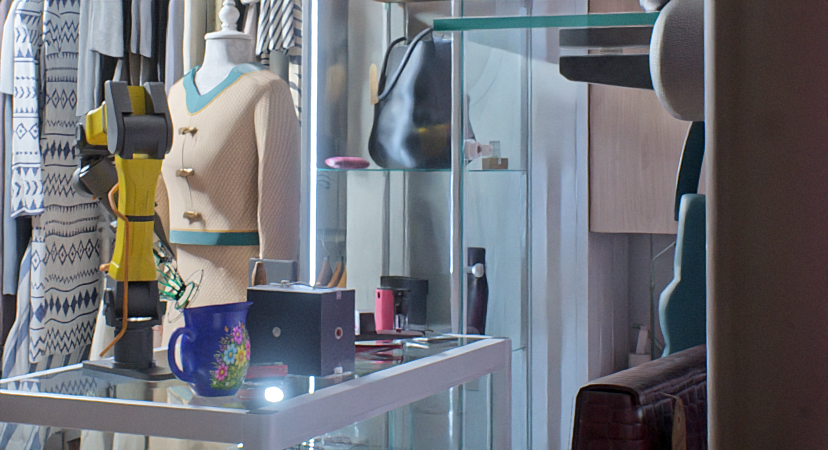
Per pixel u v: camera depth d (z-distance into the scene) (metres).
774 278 0.272
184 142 3.251
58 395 2.127
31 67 3.786
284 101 3.230
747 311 0.274
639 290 3.790
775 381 0.271
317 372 2.323
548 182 3.395
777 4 0.275
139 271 2.362
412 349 2.939
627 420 0.837
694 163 1.197
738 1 0.278
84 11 3.771
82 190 2.621
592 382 0.857
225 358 2.111
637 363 3.553
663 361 0.945
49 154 3.855
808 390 0.271
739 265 0.276
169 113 2.376
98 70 3.749
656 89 0.557
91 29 3.732
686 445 0.891
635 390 0.838
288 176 3.208
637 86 0.964
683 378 0.903
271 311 2.381
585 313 3.344
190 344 2.120
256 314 2.398
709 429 0.282
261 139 3.187
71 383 2.406
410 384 2.419
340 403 2.179
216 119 3.229
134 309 2.363
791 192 0.273
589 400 0.848
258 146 3.196
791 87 0.274
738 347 0.275
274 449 1.986
